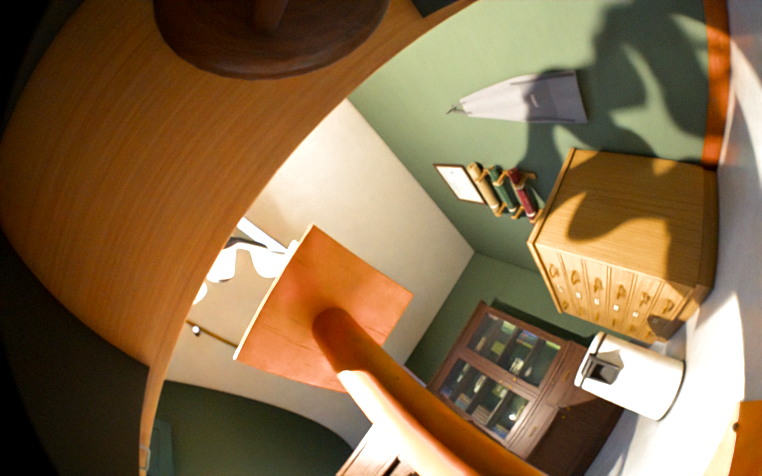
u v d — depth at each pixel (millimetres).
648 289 872
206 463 906
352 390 358
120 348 206
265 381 2181
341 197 2518
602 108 1045
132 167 220
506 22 943
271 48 189
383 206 2888
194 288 342
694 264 695
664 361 687
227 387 1854
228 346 1874
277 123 406
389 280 627
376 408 312
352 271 551
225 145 347
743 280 367
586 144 1300
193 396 1437
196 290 345
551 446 1751
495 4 882
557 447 1717
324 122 2209
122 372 176
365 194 2701
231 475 976
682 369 619
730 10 254
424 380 3319
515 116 1407
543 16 821
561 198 1236
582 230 1075
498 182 1957
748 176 400
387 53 520
